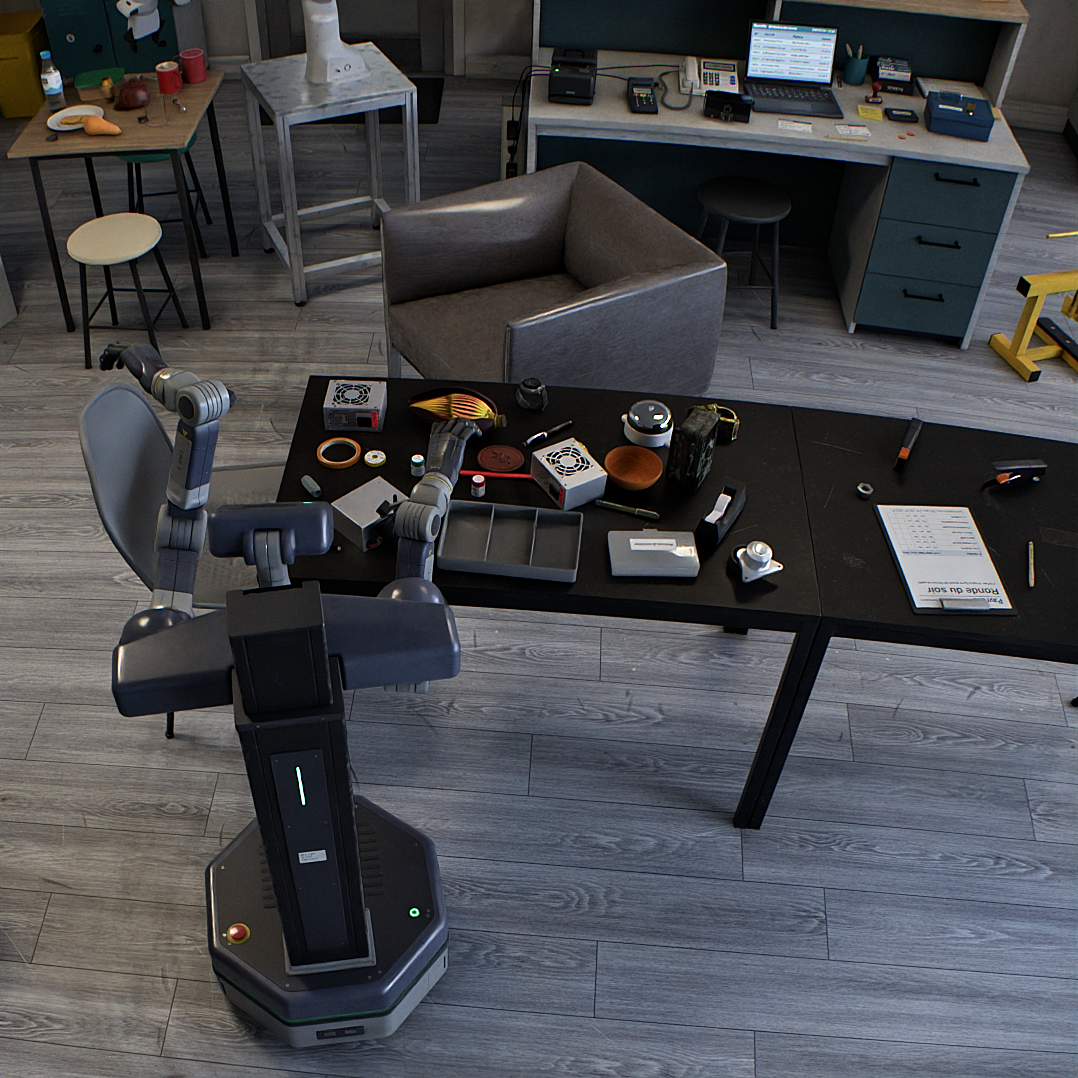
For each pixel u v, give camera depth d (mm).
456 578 2328
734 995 2641
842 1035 2573
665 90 3470
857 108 3418
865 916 2722
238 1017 2686
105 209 4621
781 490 2425
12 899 2881
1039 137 4774
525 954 2727
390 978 2439
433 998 2684
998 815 2844
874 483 2429
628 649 3179
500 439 2544
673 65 3603
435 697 3127
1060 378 3771
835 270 4067
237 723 1786
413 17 4961
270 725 1792
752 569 2254
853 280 3817
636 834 2875
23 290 4320
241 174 4704
